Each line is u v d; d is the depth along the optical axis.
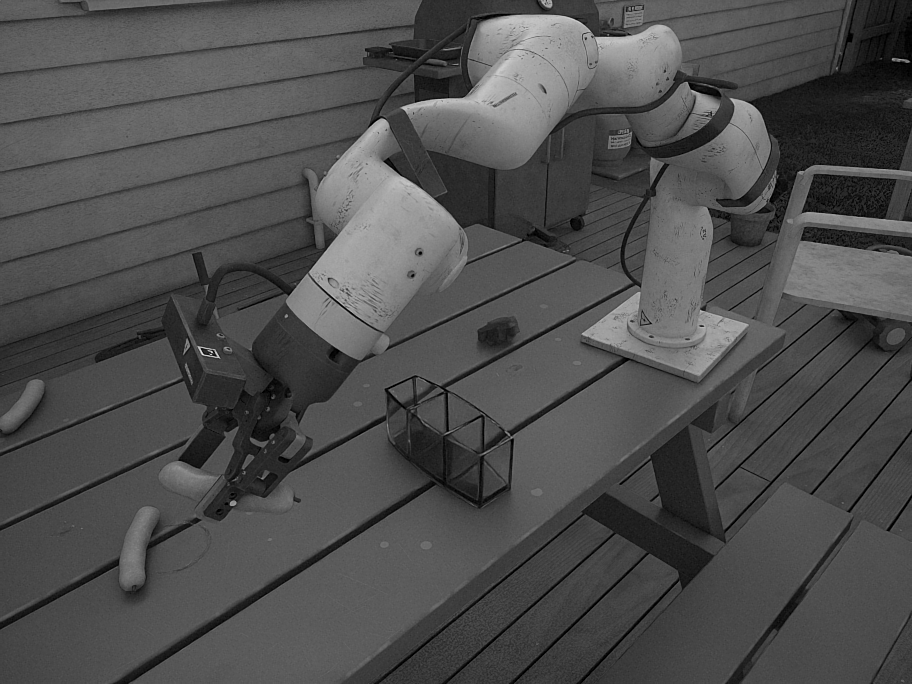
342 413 1.032
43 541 0.820
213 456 0.950
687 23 5.093
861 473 2.021
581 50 0.715
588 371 1.126
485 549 0.808
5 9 2.309
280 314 0.561
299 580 0.771
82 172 2.642
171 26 2.684
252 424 0.558
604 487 0.930
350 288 0.543
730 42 5.597
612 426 1.003
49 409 1.043
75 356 2.580
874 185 4.210
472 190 3.121
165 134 2.798
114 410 1.040
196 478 0.584
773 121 5.551
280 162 3.203
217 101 2.906
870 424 2.220
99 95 2.589
